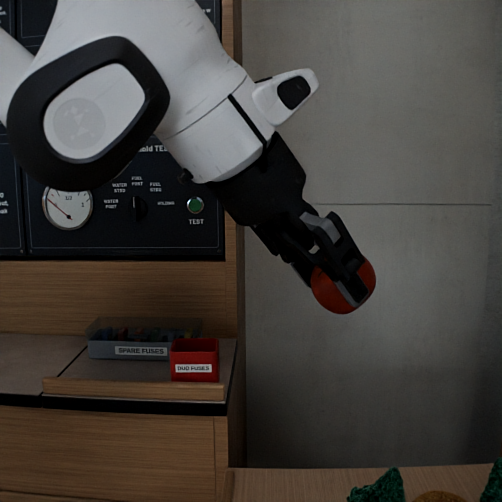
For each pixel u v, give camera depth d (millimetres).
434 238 1049
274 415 1141
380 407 1123
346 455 1149
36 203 800
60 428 625
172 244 798
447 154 1017
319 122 1023
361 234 1057
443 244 1050
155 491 633
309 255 417
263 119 368
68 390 603
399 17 975
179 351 663
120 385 597
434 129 1010
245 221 406
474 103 995
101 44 304
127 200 790
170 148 377
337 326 1095
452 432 1124
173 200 786
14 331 842
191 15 330
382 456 1145
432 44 980
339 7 979
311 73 389
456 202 1033
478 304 1068
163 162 777
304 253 417
